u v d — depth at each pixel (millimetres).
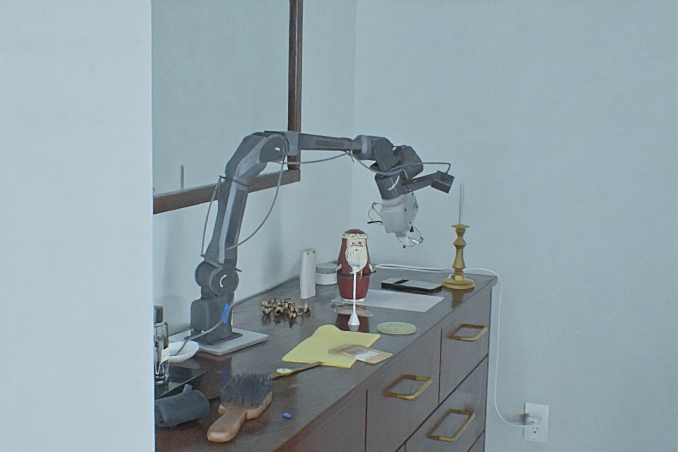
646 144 2683
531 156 2807
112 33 819
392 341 2044
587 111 2731
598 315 2795
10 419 842
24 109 807
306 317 2227
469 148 2873
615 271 2761
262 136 1991
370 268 2369
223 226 1967
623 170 2716
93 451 868
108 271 848
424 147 2924
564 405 2867
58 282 836
